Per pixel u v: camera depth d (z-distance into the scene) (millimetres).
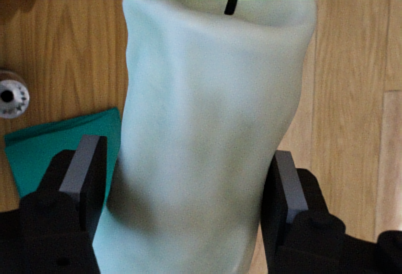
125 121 159
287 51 139
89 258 115
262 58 137
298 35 141
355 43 1464
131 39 152
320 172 1502
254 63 137
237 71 137
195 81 138
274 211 161
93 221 167
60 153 176
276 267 118
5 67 441
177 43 134
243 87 140
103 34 464
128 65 156
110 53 469
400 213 1634
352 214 1569
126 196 168
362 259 141
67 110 465
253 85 140
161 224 162
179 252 167
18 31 439
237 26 133
